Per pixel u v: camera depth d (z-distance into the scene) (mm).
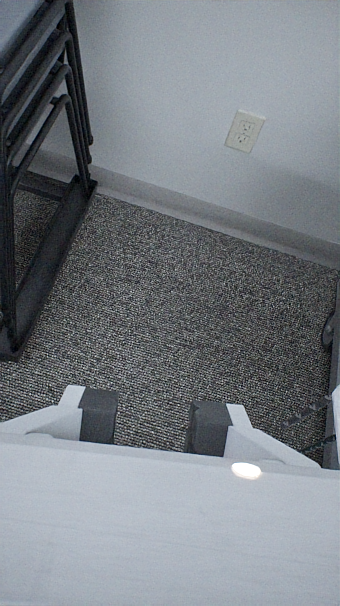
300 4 917
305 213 1371
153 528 67
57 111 905
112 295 1332
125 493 73
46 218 1416
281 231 1453
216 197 1405
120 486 75
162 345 1286
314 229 1416
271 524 71
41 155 1435
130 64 1113
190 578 59
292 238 1467
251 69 1050
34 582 55
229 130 1194
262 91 1087
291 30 961
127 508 70
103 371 1221
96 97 1214
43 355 1213
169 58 1076
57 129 1336
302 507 76
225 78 1083
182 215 1499
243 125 1168
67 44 850
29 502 68
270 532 69
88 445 87
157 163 1351
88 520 66
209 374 1270
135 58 1097
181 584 58
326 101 1069
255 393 1267
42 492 71
